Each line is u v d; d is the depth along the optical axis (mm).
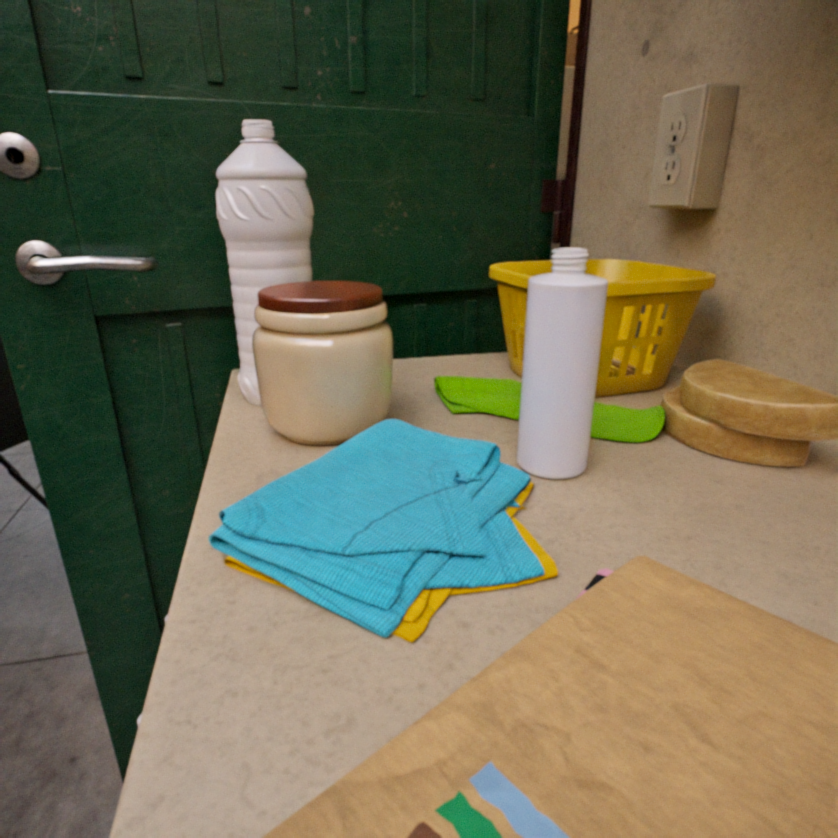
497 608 288
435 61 823
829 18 481
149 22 684
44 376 751
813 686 238
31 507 2141
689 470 432
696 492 400
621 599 289
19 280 705
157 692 240
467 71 845
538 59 864
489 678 242
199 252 773
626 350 568
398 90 817
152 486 871
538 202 943
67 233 708
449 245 908
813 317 519
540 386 397
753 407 416
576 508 380
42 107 659
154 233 745
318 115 773
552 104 896
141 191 724
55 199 692
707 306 648
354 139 801
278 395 454
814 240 512
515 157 902
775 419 409
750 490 402
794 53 515
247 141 498
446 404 566
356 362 444
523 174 917
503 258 953
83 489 817
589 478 421
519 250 960
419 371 682
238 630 274
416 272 902
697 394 455
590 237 880
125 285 752
